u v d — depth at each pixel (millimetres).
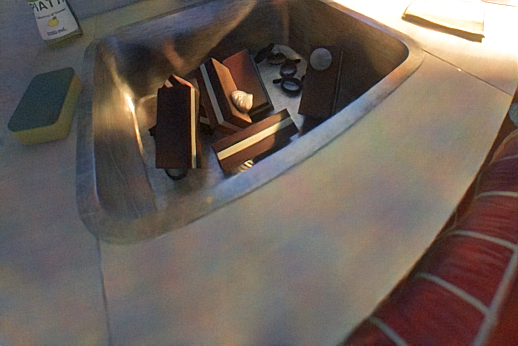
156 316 82
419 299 84
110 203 165
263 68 532
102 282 95
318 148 193
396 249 109
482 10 342
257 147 307
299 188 163
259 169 180
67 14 365
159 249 121
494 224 104
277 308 88
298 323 80
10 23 391
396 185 150
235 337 75
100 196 157
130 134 344
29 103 206
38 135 188
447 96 218
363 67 394
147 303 88
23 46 418
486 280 75
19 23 403
